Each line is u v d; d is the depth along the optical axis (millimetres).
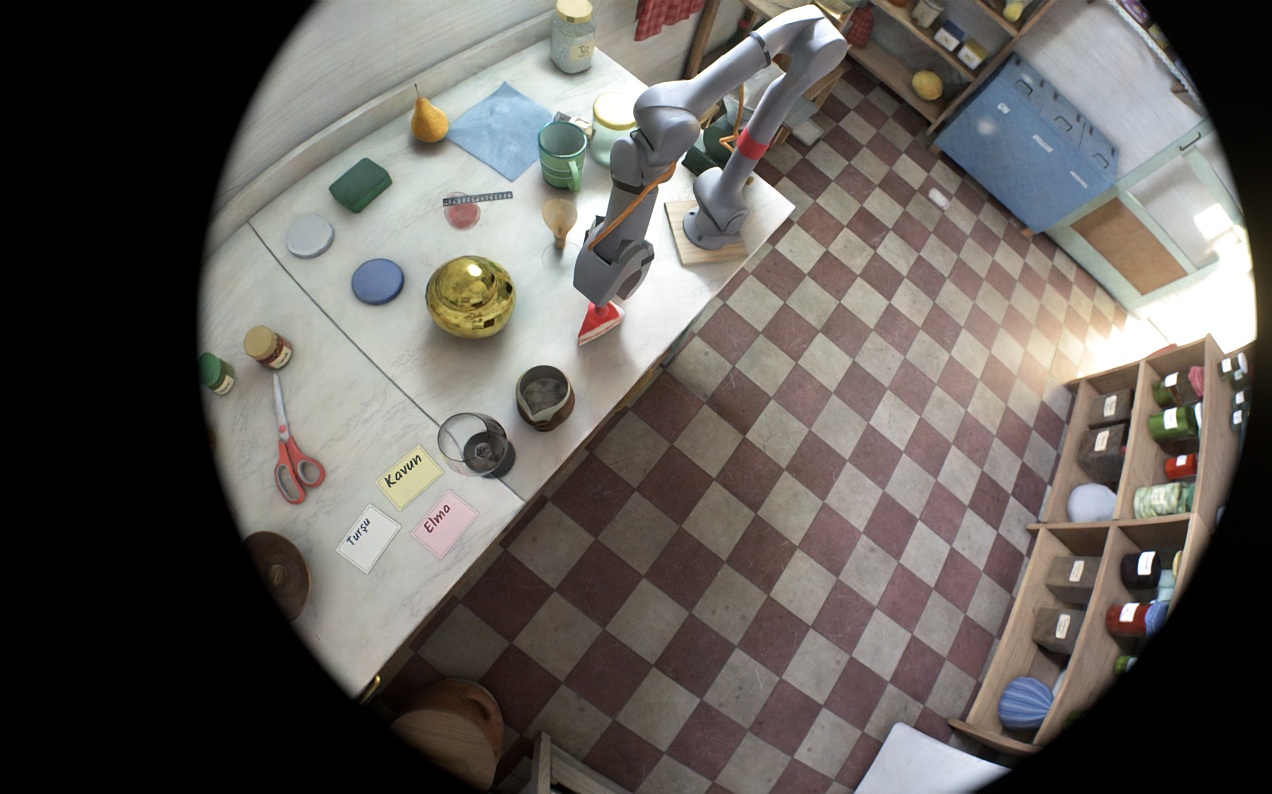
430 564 625
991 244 2616
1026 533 1972
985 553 1870
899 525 1797
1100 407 2163
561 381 780
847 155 2495
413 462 665
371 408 674
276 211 721
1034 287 2607
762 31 524
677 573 1492
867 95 2770
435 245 797
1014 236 2722
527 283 826
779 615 1538
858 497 1788
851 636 1581
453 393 722
